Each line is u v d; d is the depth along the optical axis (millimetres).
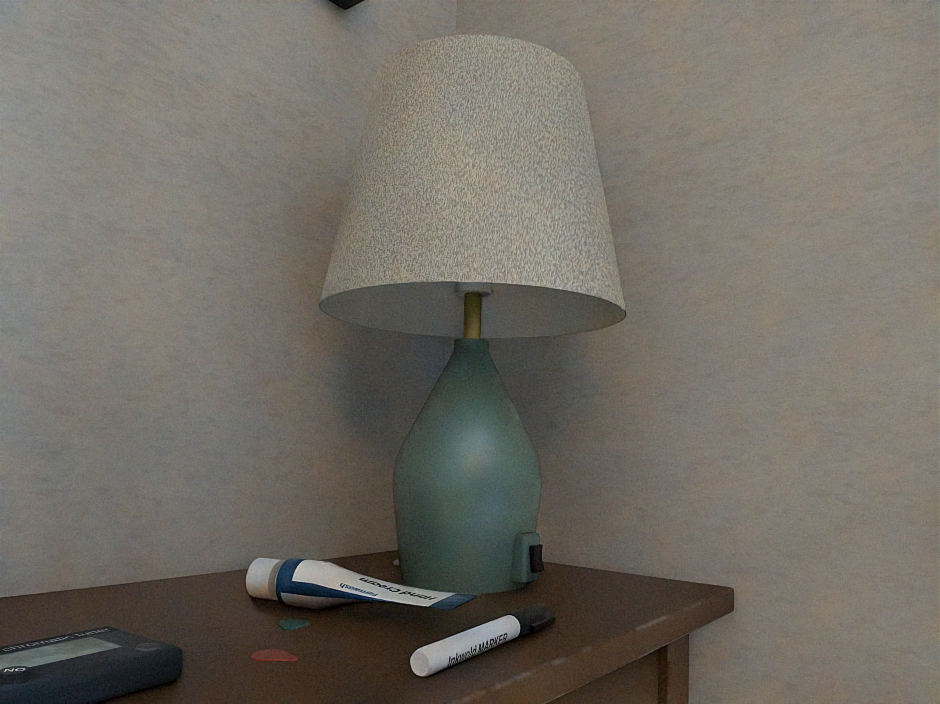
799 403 660
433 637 446
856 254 644
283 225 748
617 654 460
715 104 746
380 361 847
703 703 680
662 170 775
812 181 676
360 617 491
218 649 402
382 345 851
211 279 678
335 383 791
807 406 656
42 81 566
